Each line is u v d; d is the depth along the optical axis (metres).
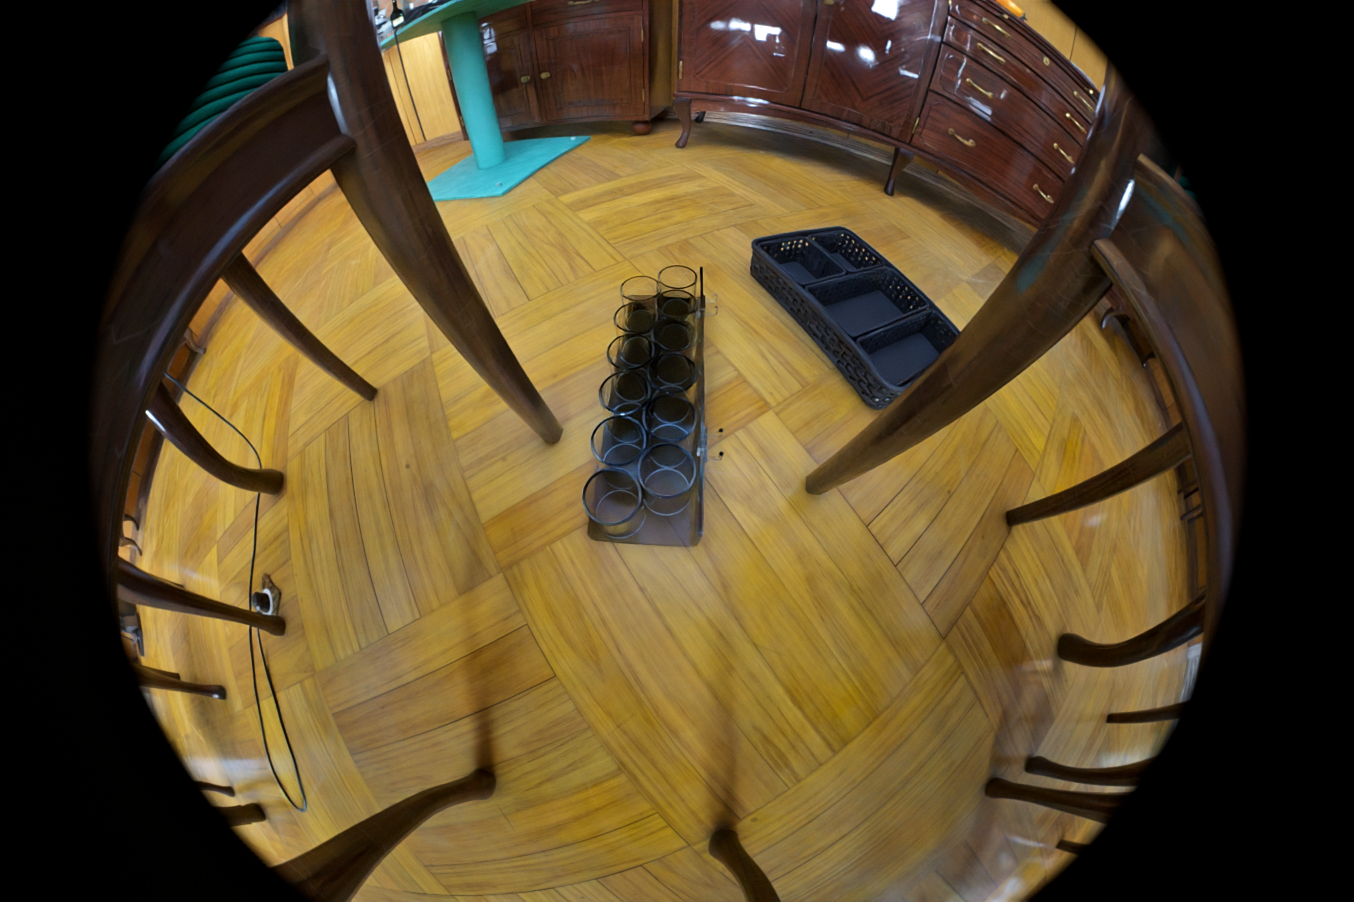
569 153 0.901
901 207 0.803
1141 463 0.124
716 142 0.950
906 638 0.309
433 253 0.150
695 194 0.720
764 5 0.399
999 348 0.114
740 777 0.249
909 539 0.363
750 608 0.335
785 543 0.366
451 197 0.774
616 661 0.310
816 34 0.444
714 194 0.723
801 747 0.261
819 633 0.320
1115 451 0.419
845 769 0.242
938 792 0.198
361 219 0.110
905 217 0.767
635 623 0.328
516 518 0.375
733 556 0.360
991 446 0.422
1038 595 0.305
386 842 0.066
